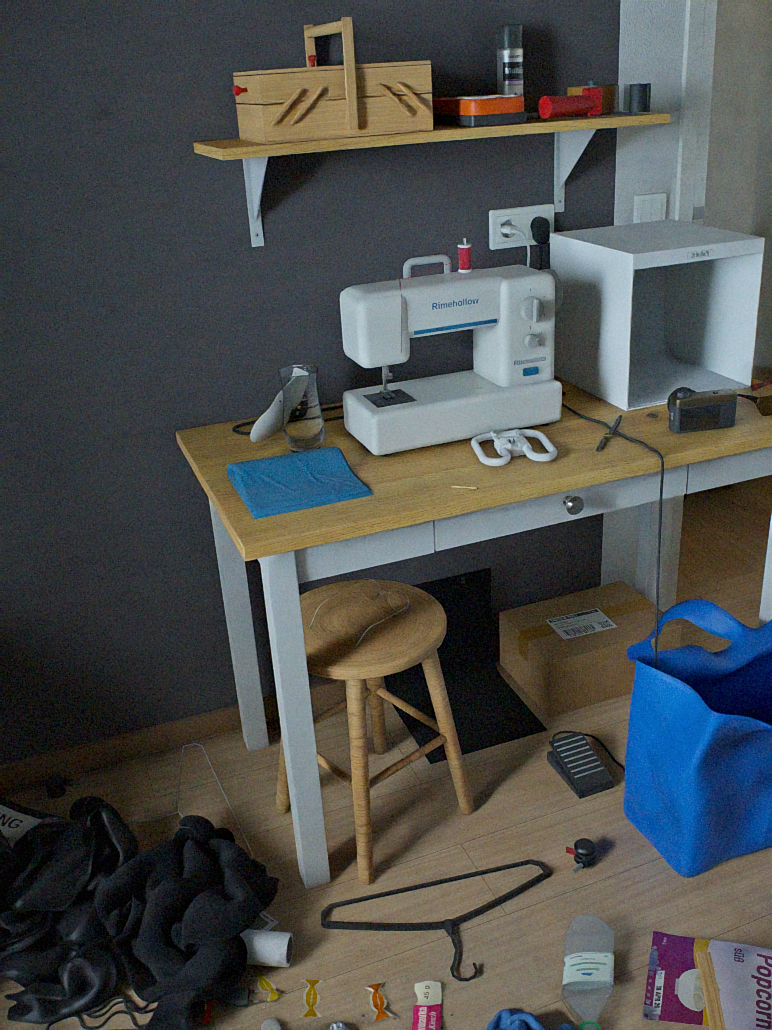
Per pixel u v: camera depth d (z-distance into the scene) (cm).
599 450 171.4
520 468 165.8
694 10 200.7
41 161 168.3
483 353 183.6
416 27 183.0
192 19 168.6
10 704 203.9
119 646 208.2
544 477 161.8
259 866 181.4
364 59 181.8
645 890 175.1
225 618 215.1
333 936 169.7
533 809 196.0
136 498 197.4
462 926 170.2
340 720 226.5
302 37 176.3
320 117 161.5
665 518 236.9
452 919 170.0
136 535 200.3
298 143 159.8
